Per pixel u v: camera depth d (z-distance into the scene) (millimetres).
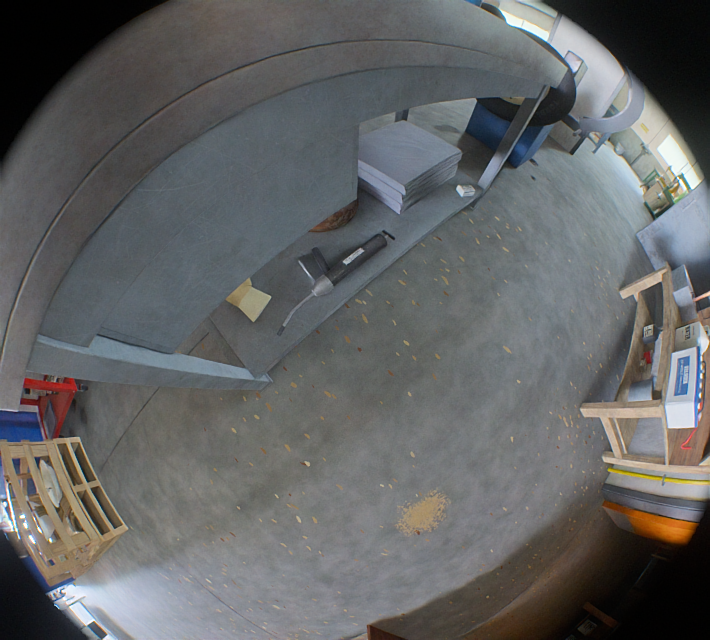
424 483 832
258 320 775
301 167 266
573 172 1266
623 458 625
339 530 794
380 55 112
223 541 763
